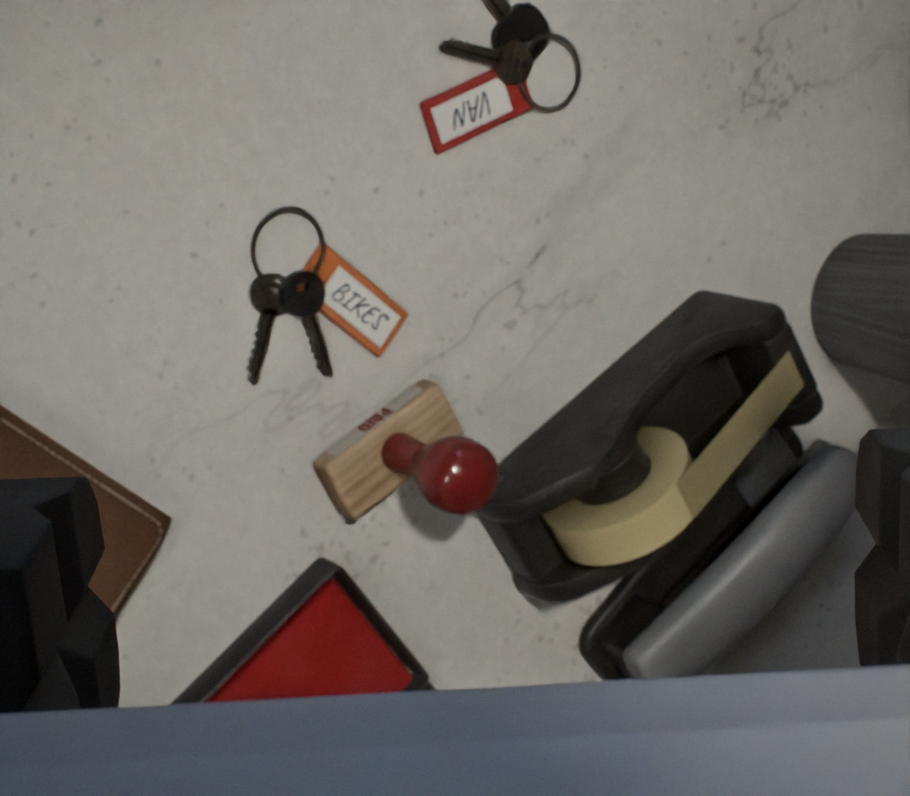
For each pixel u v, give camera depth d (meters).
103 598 0.608
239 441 0.647
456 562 0.713
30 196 0.585
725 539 0.757
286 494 0.662
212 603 0.653
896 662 0.097
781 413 0.736
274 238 0.640
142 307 0.615
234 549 0.654
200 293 0.627
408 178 0.667
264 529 0.659
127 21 0.593
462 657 0.724
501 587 0.729
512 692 0.055
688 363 0.722
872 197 0.810
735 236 0.767
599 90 0.710
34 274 0.591
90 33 0.587
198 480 0.640
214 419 0.639
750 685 0.054
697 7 0.731
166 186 0.612
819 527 0.745
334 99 0.643
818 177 0.788
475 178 0.684
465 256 0.688
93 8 0.586
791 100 0.771
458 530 0.711
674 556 0.770
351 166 0.652
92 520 0.104
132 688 0.640
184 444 0.634
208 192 0.621
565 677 0.758
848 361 0.798
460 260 0.687
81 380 0.607
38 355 0.597
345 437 0.664
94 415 0.612
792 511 0.737
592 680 0.767
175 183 0.614
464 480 0.618
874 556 0.106
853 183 0.801
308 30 0.632
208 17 0.609
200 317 0.629
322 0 0.633
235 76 0.619
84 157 0.593
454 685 0.724
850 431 0.830
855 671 0.055
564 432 0.708
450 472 0.617
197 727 0.053
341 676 0.675
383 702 0.054
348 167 0.652
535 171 0.700
